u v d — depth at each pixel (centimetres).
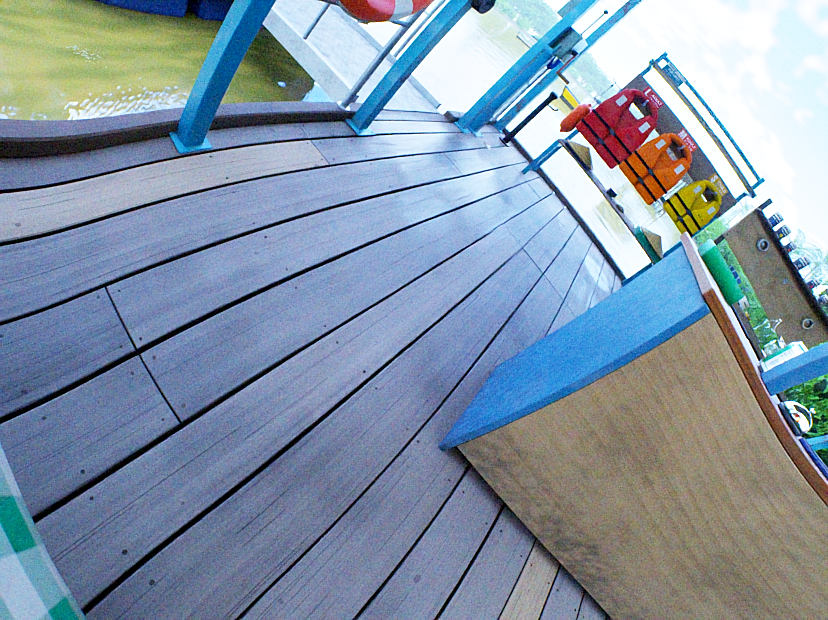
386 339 124.3
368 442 99.8
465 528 101.5
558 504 98.1
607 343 89.5
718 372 66.8
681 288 80.5
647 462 81.0
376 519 88.0
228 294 96.9
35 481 48.1
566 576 111.6
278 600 62.1
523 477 101.0
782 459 63.1
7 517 11.1
